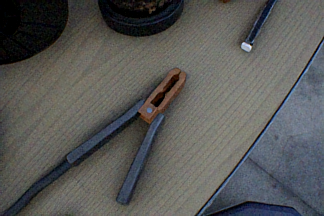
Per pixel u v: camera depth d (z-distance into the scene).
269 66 0.376
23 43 0.354
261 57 0.381
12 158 0.335
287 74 0.372
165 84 0.347
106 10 0.381
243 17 0.406
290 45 0.389
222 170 0.329
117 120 0.331
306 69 0.374
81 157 0.319
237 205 0.929
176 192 0.321
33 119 0.353
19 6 0.293
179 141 0.342
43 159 0.335
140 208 0.314
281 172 1.205
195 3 0.415
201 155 0.336
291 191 1.173
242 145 0.339
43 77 0.375
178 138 0.343
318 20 0.406
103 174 0.329
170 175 0.328
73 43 0.393
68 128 0.349
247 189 1.183
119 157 0.336
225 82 0.368
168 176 0.327
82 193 0.320
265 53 0.384
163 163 0.333
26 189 0.321
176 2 0.383
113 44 0.391
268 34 0.395
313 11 0.413
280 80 0.369
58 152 0.338
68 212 0.312
